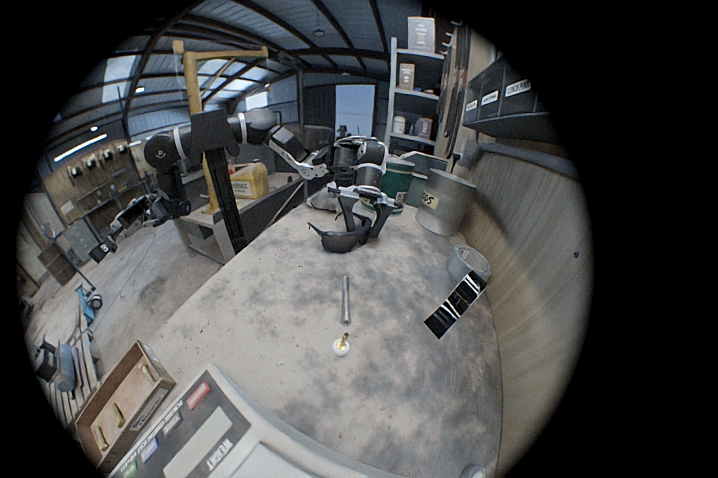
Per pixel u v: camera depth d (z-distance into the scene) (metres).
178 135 0.296
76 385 0.430
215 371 0.154
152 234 2.385
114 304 1.237
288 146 0.423
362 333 0.225
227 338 0.223
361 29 1.825
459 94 0.301
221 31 1.877
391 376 0.175
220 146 0.368
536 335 0.092
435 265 0.321
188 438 0.087
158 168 0.329
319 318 0.247
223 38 2.277
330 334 0.228
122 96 2.393
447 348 0.188
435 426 0.115
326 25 1.901
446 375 0.160
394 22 1.162
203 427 0.097
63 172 1.028
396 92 0.709
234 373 0.186
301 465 0.071
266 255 0.360
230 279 0.311
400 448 0.107
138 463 0.052
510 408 0.080
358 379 0.178
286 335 0.228
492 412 0.097
